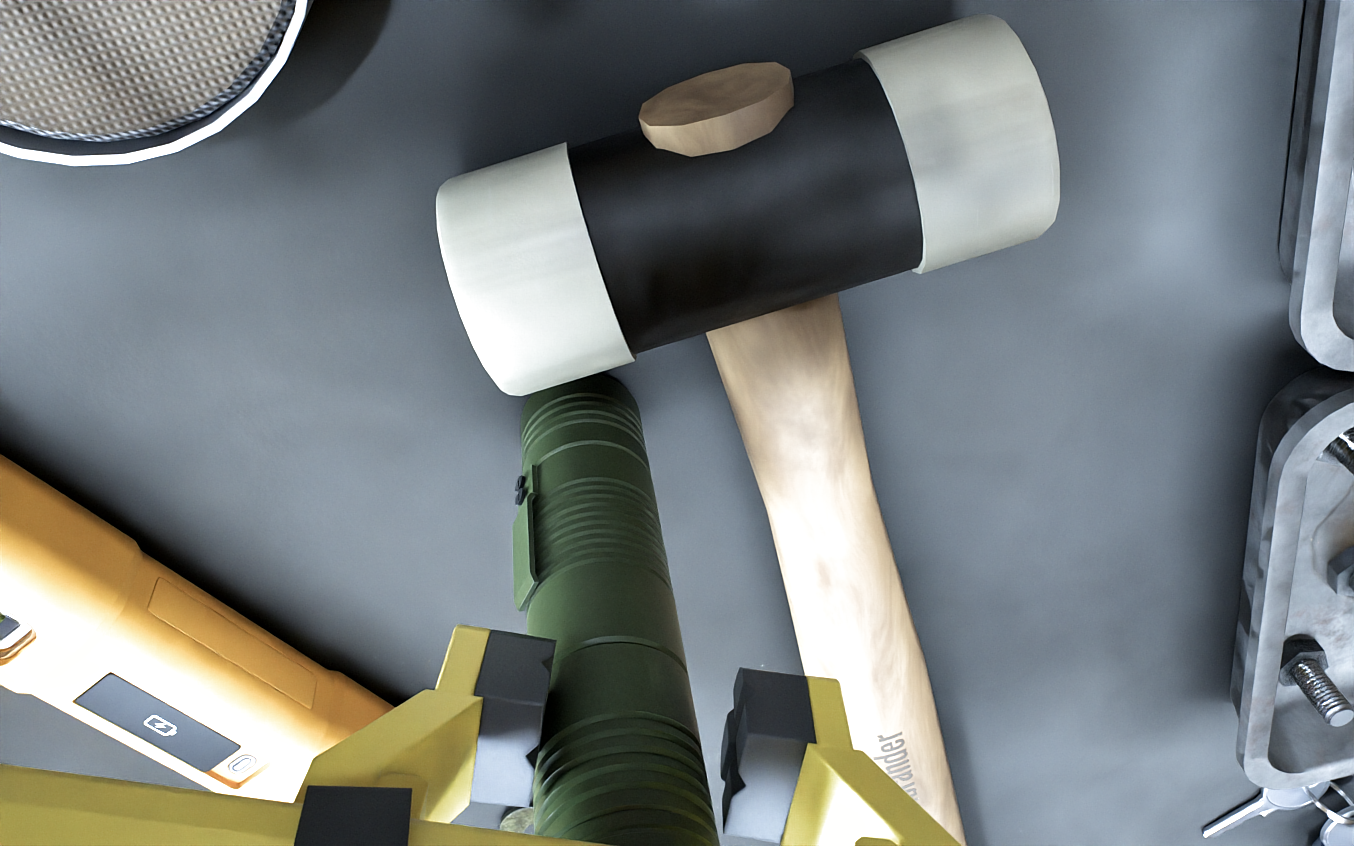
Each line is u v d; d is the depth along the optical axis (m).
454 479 0.249
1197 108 0.226
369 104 0.203
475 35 0.199
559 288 0.183
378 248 0.218
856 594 0.247
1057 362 0.255
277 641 0.256
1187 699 0.327
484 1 0.196
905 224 0.187
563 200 0.184
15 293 0.212
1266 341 0.260
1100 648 0.310
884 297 0.239
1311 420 0.242
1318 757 0.311
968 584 0.289
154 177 0.204
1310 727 0.317
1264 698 0.289
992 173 0.183
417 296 0.224
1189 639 0.313
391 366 0.232
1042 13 0.211
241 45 0.178
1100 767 0.338
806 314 0.205
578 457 0.213
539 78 0.204
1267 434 0.262
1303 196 0.214
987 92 0.181
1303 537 0.291
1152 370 0.260
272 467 0.241
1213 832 0.361
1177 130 0.228
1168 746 0.338
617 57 0.204
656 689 0.169
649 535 0.201
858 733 0.273
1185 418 0.269
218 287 0.217
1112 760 0.337
